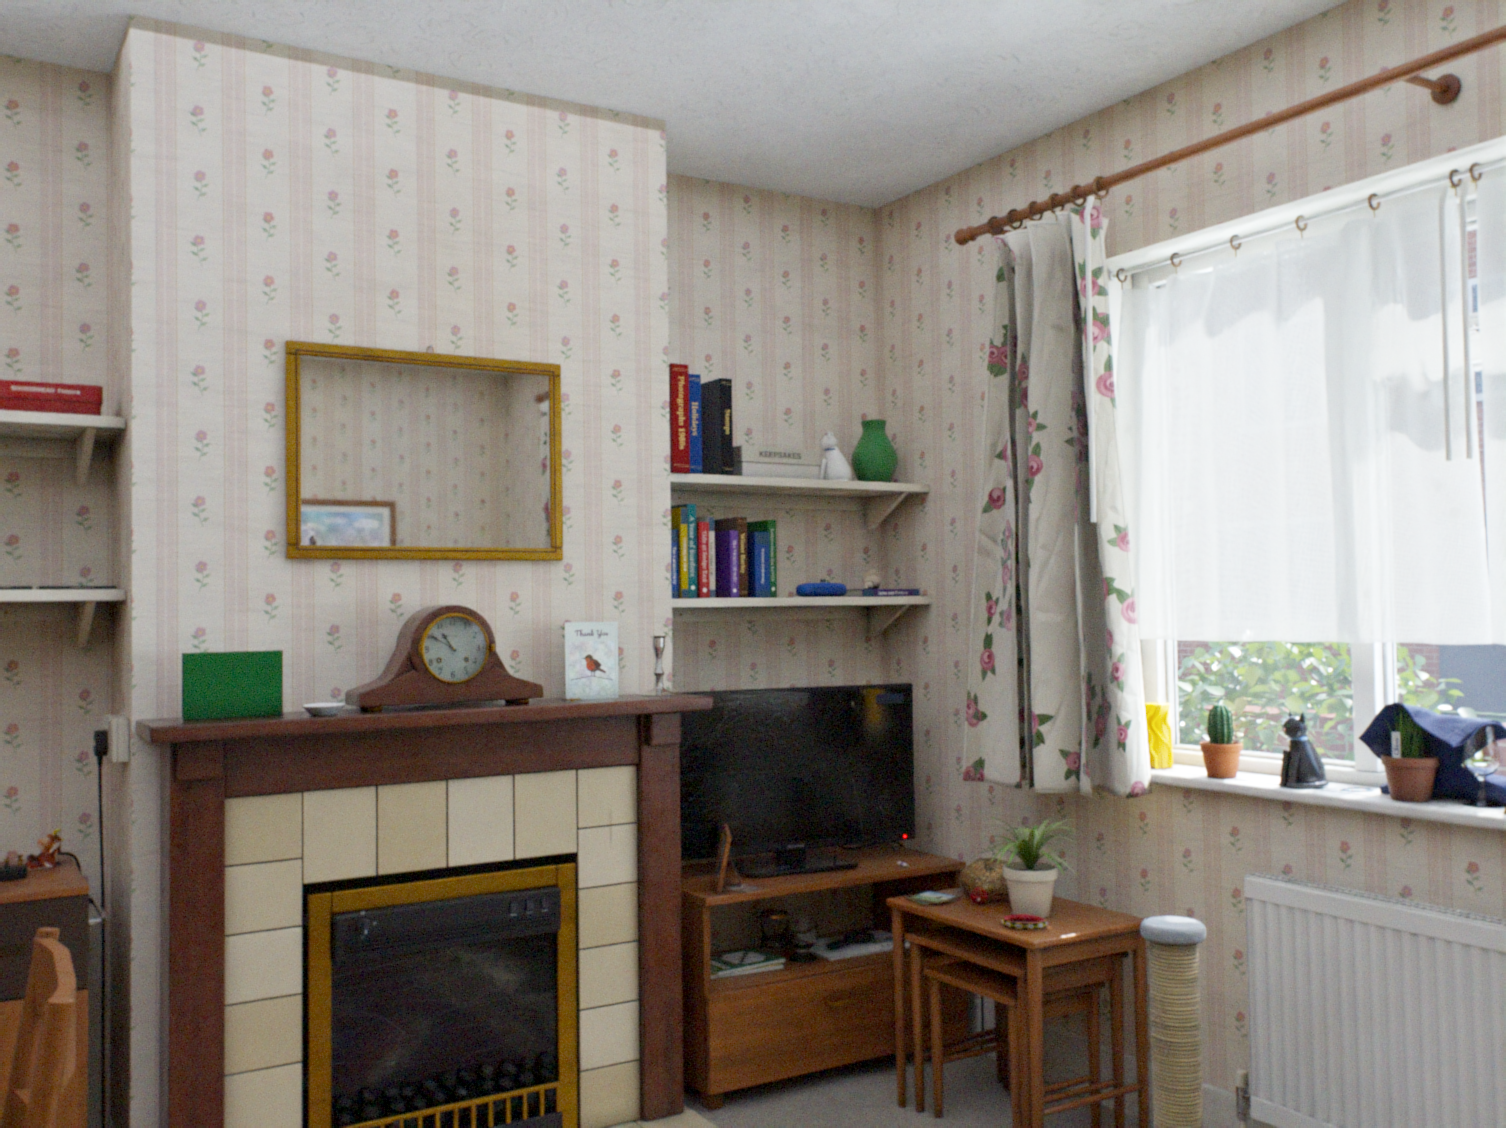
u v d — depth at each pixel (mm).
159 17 2741
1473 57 2521
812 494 3896
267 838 2699
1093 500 3054
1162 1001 2572
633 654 3248
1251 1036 2833
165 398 2728
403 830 2839
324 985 2736
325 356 2878
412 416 2975
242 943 2668
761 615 3826
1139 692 3085
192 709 2634
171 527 2725
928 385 3885
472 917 2875
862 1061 3620
